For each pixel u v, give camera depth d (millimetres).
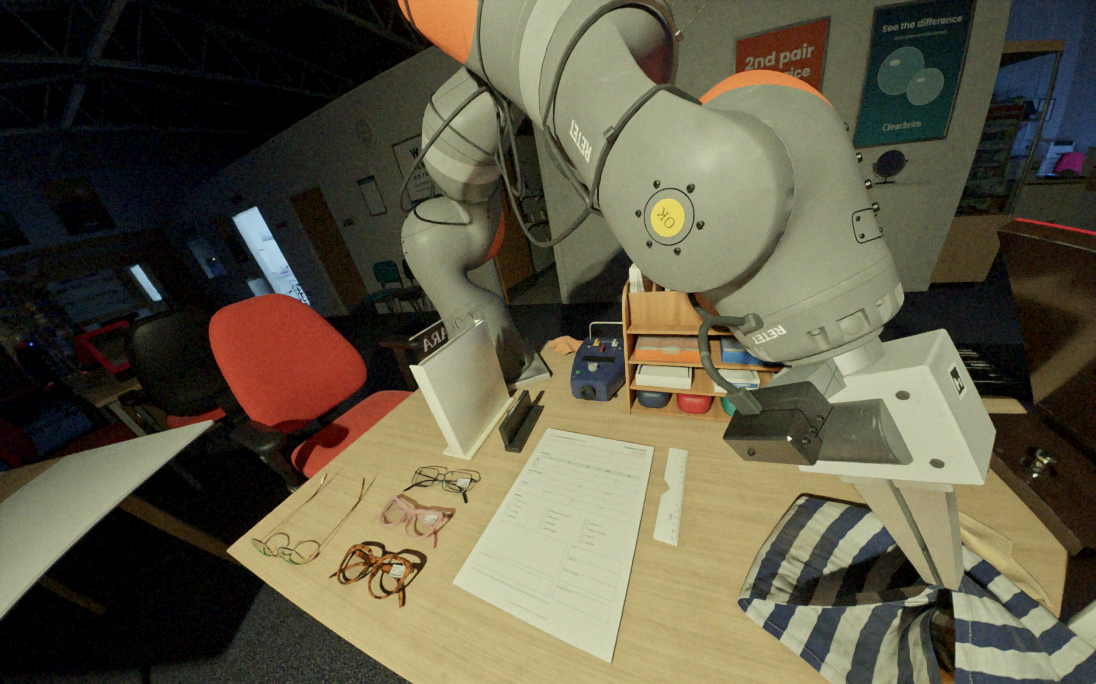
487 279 3798
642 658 265
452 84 391
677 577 321
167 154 5970
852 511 319
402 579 348
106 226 5249
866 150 2031
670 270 181
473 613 322
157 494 1634
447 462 546
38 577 377
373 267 4186
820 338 169
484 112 393
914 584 264
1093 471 279
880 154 2012
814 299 159
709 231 150
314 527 458
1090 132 3049
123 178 5422
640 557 347
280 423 997
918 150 1920
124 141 5358
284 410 1006
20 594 344
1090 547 223
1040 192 2823
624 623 292
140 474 600
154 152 5825
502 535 397
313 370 1101
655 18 187
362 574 367
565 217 3065
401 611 333
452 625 314
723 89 161
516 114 408
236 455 1888
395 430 663
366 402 1249
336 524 458
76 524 476
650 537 366
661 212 161
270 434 742
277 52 4408
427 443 604
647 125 152
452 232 581
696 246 158
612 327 2731
